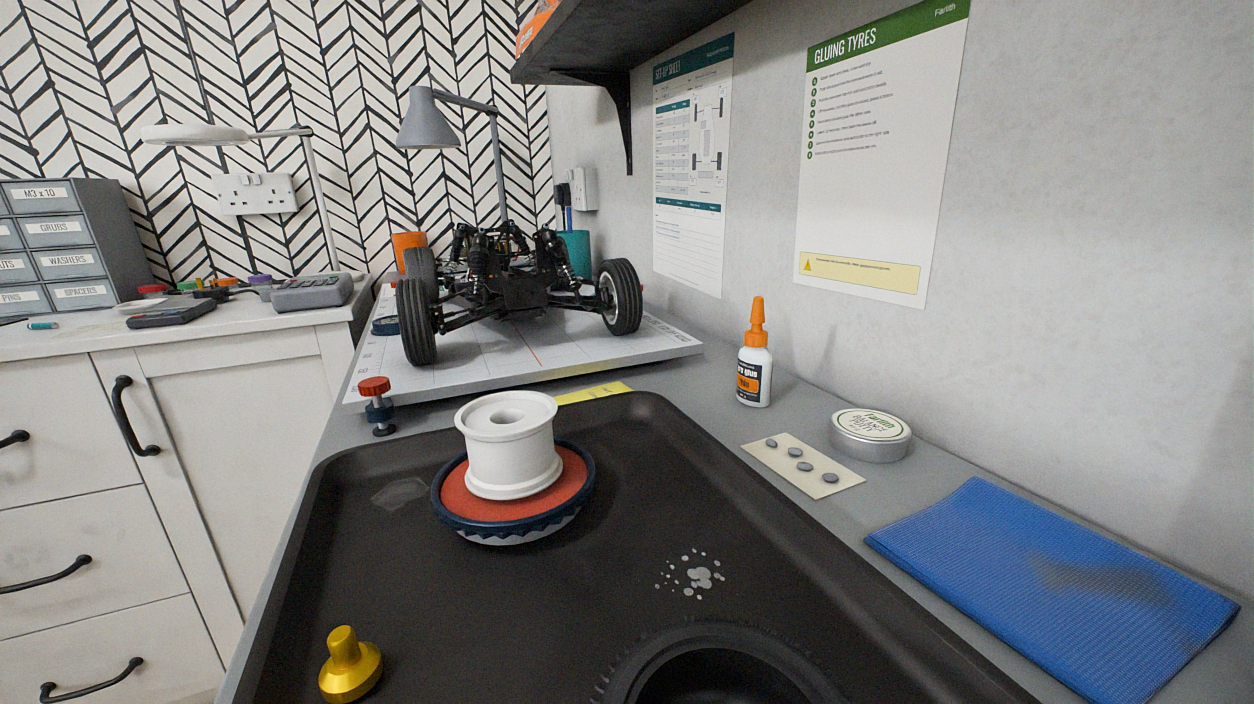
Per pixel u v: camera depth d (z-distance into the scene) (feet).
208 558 3.031
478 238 1.599
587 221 3.655
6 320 2.889
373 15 3.615
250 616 0.790
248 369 2.821
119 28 3.176
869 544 0.874
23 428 2.520
